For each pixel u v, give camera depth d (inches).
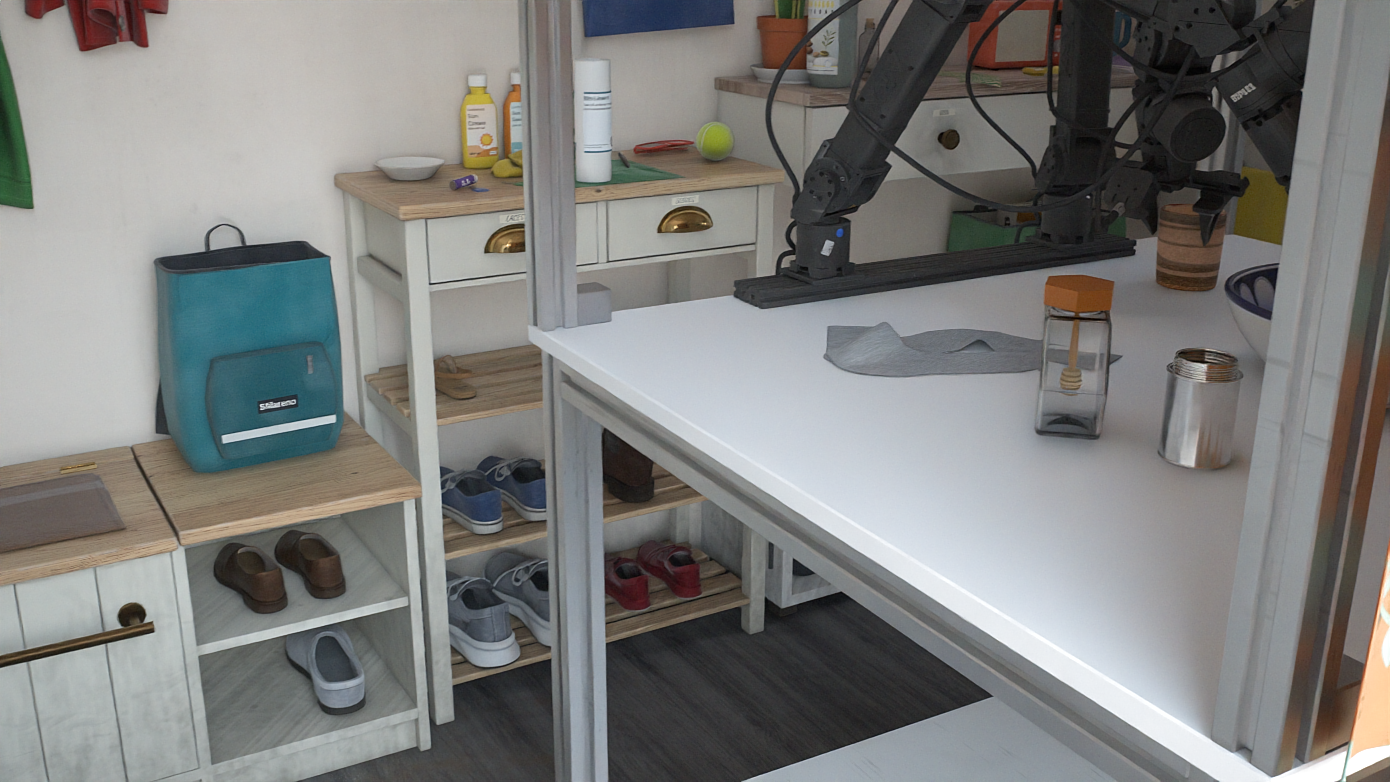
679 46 96.74
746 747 85.35
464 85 89.37
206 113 81.53
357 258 87.10
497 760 83.79
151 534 71.82
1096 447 42.99
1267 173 113.71
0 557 68.98
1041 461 41.81
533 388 87.40
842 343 53.15
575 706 60.06
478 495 86.24
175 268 80.78
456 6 87.64
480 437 97.08
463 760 83.75
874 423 44.97
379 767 82.94
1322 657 25.73
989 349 53.12
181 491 77.39
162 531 72.20
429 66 87.81
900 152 56.15
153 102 79.82
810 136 90.40
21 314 79.23
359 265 86.95
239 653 89.68
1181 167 58.38
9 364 79.63
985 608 32.88
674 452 47.66
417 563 80.86
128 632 70.65
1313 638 25.28
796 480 40.23
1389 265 23.34
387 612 86.13
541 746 85.28
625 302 100.21
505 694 91.10
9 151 75.13
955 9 52.69
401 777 81.98
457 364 92.36
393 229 82.09
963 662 34.60
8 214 77.43
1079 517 37.79
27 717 71.34
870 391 48.13
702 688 92.03
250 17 81.32
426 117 88.63
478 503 86.31
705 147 90.90
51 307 79.98
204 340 76.94
